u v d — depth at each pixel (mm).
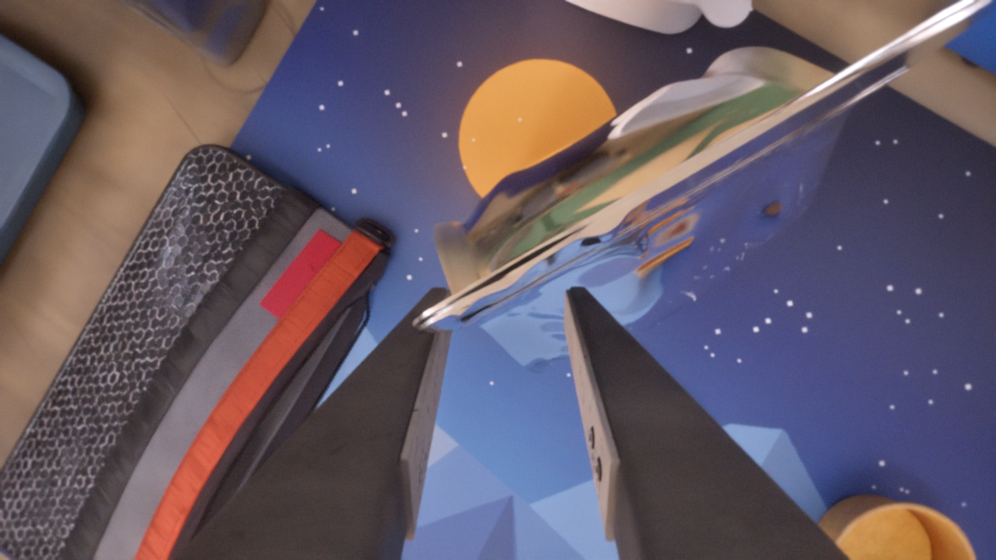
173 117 377
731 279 343
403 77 361
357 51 363
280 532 67
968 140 331
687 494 72
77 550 347
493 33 355
